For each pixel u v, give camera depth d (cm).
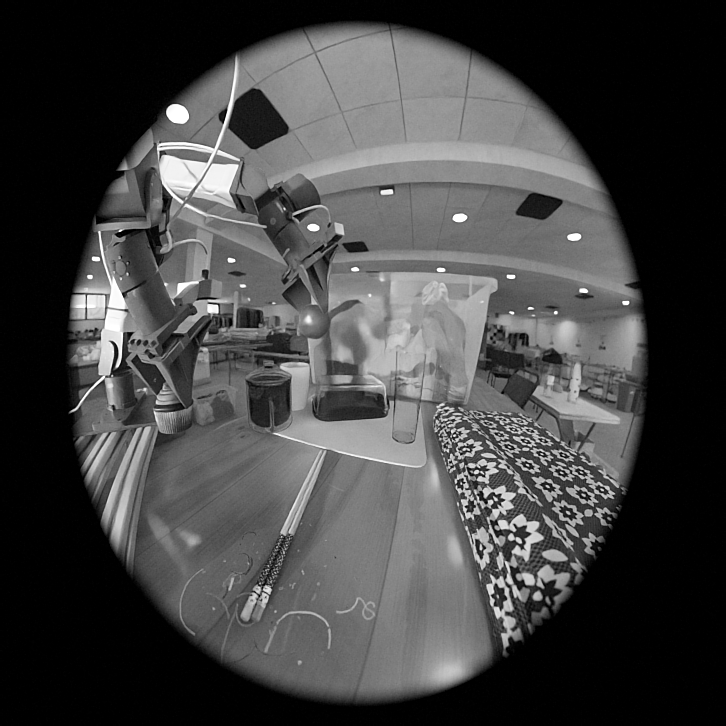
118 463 91.0
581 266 298.1
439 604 10.9
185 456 25.0
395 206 290.5
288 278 33.6
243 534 16.0
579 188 113.6
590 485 14.1
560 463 19.6
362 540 17.4
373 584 13.0
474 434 27.2
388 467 29.7
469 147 144.3
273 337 557.6
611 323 466.3
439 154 155.5
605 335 503.0
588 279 311.5
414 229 358.5
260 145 161.1
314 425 41.8
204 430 171.6
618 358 430.0
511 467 19.9
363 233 397.6
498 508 14.6
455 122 126.7
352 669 7.0
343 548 16.4
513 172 140.6
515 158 130.2
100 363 20.7
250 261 563.8
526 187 152.3
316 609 10.8
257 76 87.1
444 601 11.1
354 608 11.1
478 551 13.9
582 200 125.1
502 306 959.5
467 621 9.2
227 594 10.1
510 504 14.2
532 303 751.7
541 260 349.0
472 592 11.3
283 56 75.7
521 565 9.1
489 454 21.9
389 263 502.0
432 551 15.8
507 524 12.7
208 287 25.3
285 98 113.4
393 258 472.4
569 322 753.9
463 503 19.9
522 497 14.2
